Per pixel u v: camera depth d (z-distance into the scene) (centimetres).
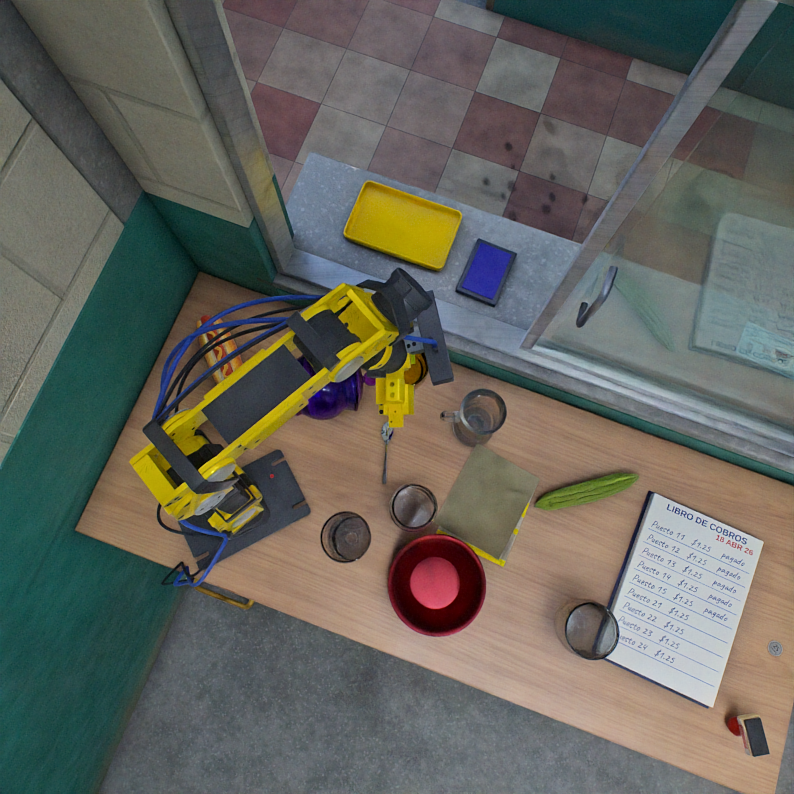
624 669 109.2
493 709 187.9
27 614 108.2
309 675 188.9
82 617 129.7
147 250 104.2
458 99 234.8
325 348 69.4
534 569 112.9
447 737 185.9
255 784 182.1
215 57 67.1
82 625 131.1
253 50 237.8
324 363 69.4
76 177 81.5
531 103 235.0
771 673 109.8
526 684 108.6
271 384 70.9
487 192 226.3
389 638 109.8
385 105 233.6
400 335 76.4
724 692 108.9
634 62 240.1
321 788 182.2
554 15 235.5
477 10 243.9
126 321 105.7
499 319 115.0
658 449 118.3
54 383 92.5
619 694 108.5
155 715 185.7
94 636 139.0
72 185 81.3
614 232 68.9
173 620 191.7
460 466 116.8
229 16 241.0
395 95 234.6
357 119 232.0
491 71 237.8
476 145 230.6
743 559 111.9
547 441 118.2
